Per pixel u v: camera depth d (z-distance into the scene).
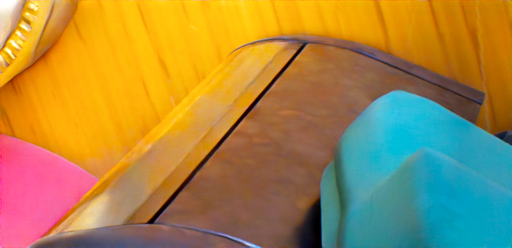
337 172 0.097
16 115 0.174
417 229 0.071
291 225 0.100
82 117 0.170
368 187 0.087
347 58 0.138
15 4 0.146
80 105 0.169
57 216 0.160
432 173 0.076
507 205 0.077
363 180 0.090
